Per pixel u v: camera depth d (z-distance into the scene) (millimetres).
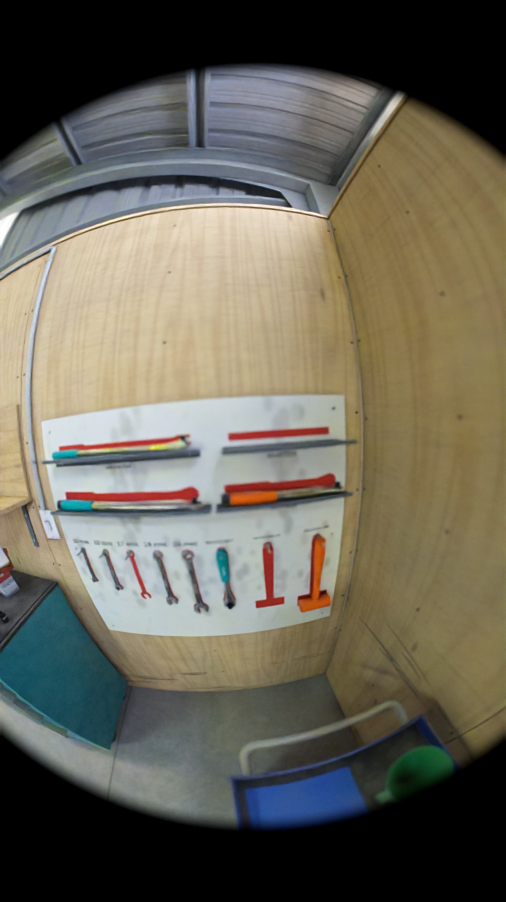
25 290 399
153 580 592
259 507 541
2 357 424
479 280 173
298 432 599
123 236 449
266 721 554
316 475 622
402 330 409
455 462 316
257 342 575
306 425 600
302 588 673
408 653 338
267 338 577
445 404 330
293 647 754
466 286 205
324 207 594
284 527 629
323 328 595
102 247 442
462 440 297
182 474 567
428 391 371
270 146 447
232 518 602
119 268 473
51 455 496
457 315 250
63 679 296
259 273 545
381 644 461
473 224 120
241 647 710
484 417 243
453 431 317
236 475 588
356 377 629
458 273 208
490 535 220
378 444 576
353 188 338
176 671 693
